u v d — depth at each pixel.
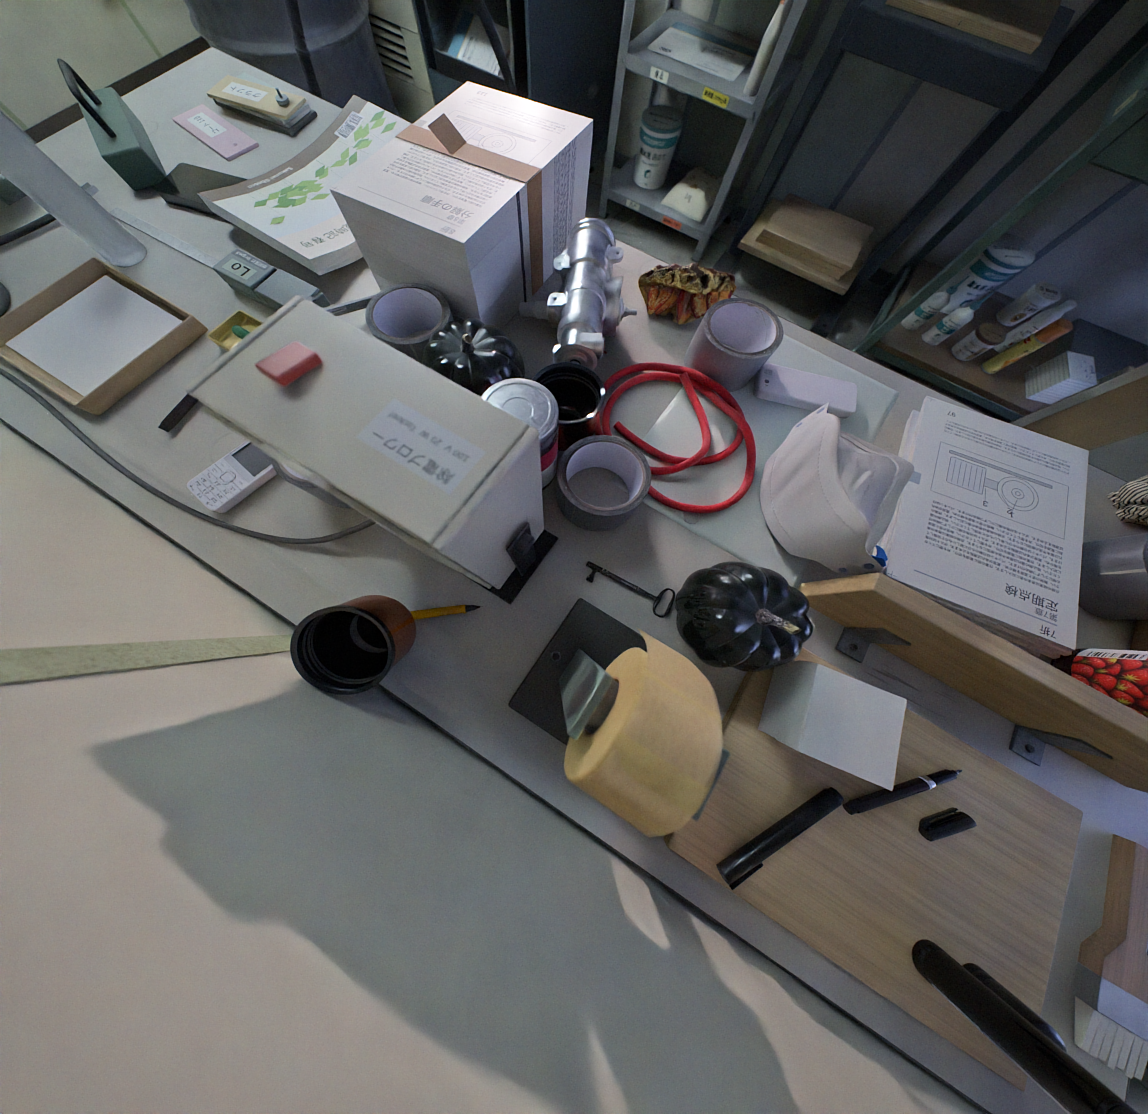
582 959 0.172
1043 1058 0.192
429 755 0.261
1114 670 0.287
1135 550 0.311
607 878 0.248
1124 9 0.904
